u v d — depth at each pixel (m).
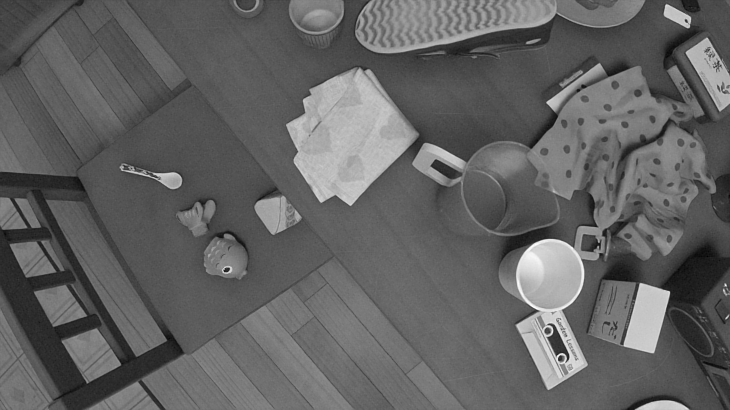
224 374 1.463
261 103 0.792
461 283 0.780
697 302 0.651
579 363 0.764
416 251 0.782
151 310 1.089
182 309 1.045
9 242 0.775
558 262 0.718
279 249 1.051
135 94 1.502
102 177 1.057
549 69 0.796
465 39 0.711
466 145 0.790
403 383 1.463
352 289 1.475
